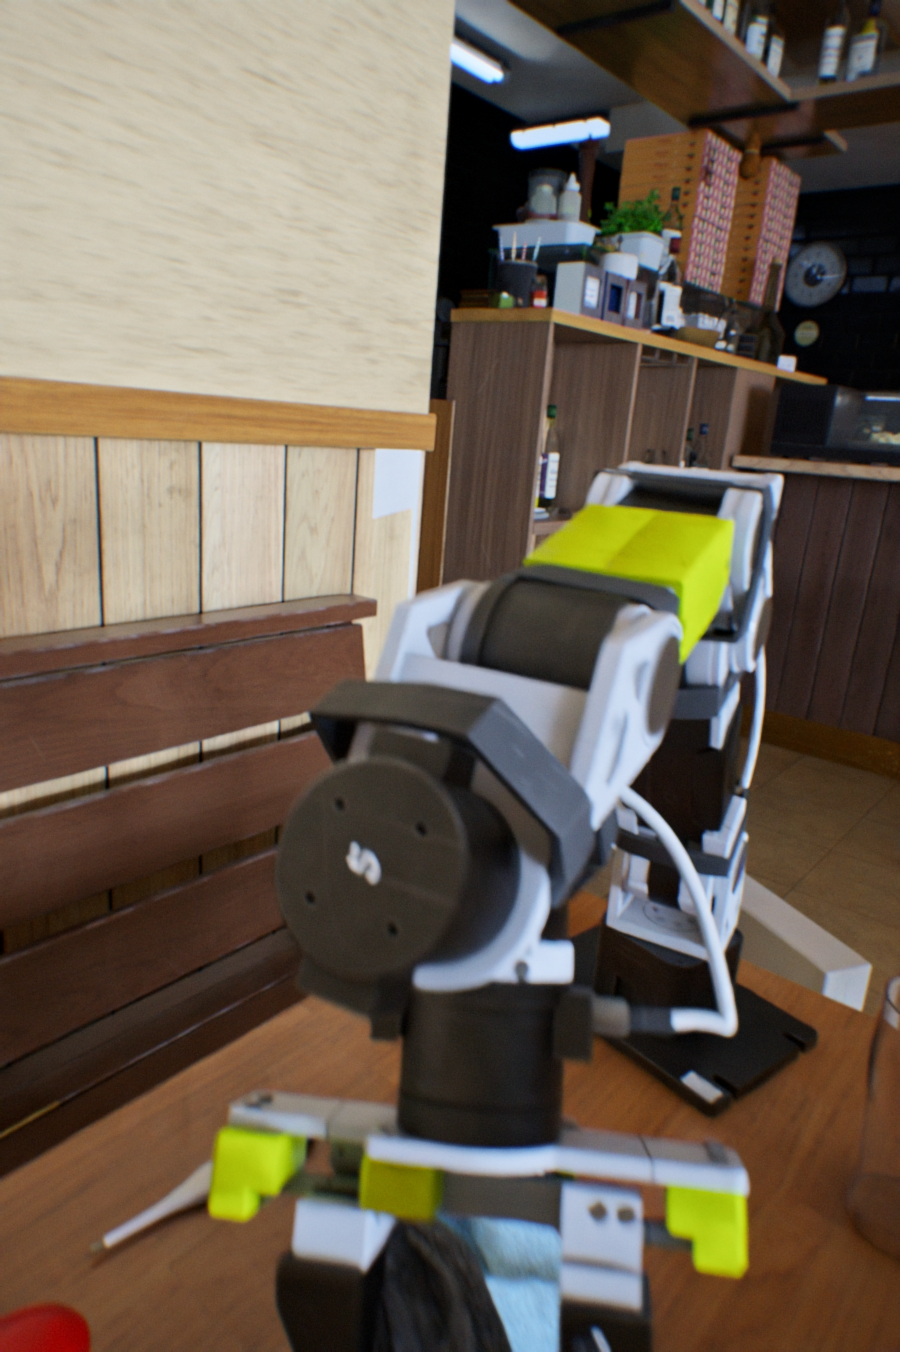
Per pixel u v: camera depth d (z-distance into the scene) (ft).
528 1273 1.357
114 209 2.811
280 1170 0.936
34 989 2.914
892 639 10.527
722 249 11.856
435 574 8.444
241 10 2.990
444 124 3.805
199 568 3.365
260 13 3.044
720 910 1.930
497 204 20.041
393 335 3.854
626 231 11.123
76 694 2.943
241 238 3.178
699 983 1.994
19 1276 1.400
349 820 0.772
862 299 16.801
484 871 0.766
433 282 3.969
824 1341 1.399
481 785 0.890
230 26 2.972
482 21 12.524
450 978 0.855
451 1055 0.903
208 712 3.350
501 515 7.877
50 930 3.227
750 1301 1.451
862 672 10.796
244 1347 1.319
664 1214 1.595
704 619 1.240
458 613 1.047
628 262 8.919
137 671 3.108
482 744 0.784
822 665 11.076
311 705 3.748
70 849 2.970
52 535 2.893
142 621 3.223
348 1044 1.951
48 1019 2.960
